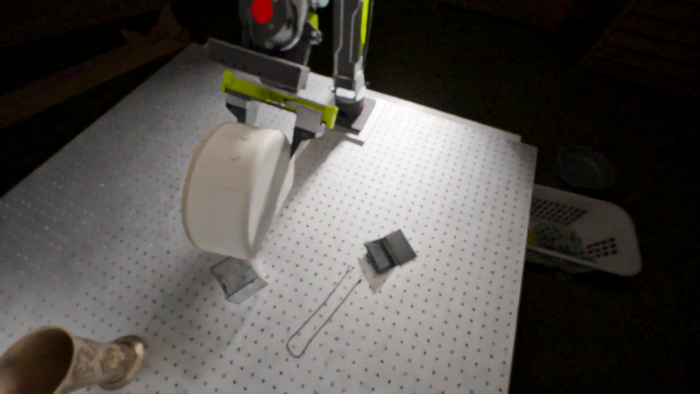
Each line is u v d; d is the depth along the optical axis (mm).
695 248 1537
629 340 1312
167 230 675
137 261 636
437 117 869
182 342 554
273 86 373
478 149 805
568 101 2136
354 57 655
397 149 804
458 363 537
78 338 429
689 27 1902
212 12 2768
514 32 2602
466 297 599
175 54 2421
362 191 732
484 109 2082
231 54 323
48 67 2318
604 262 1378
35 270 625
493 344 559
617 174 1785
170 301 593
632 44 2003
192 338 564
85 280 615
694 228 1602
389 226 682
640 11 1854
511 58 2405
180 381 522
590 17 2526
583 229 1528
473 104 2116
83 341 433
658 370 1254
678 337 1312
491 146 811
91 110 2070
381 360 550
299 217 694
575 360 1271
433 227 681
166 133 833
